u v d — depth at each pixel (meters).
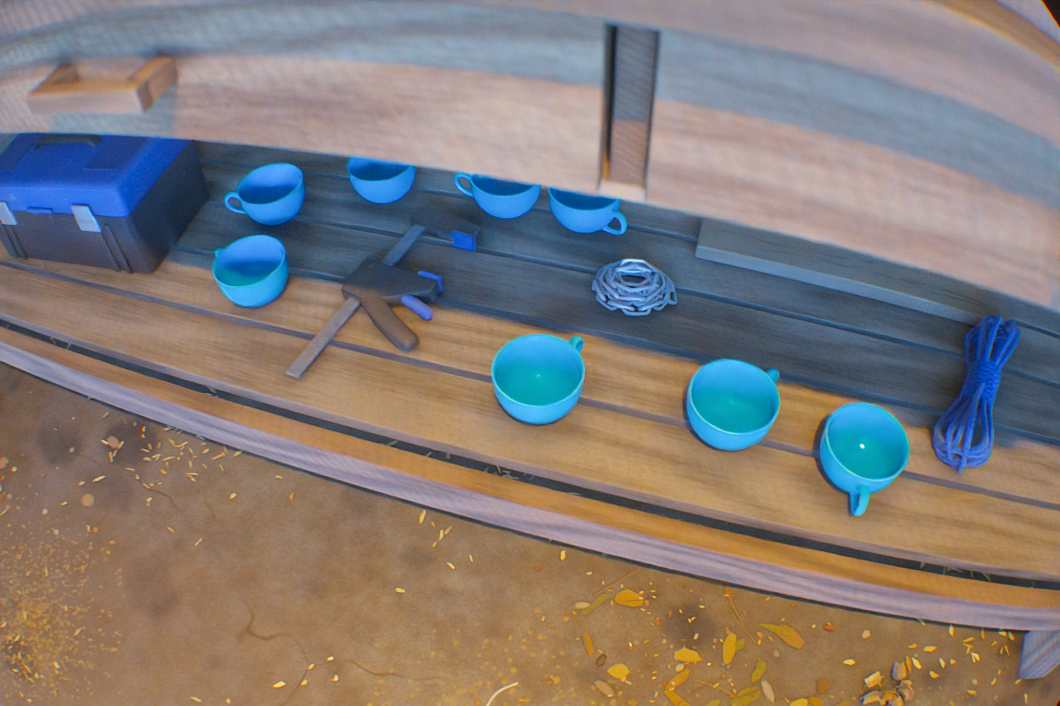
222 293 1.033
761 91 0.354
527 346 0.889
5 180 0.974
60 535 1.040
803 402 0.890
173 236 1.094
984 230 0.363
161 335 0.987
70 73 0.467
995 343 0.928
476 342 0.962
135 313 1.016
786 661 0.912
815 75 0.336
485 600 0.987
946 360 0.924
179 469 1.121
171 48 0.438
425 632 0.959
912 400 0.885
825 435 0.781
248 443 0.953
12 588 0.971
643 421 0.880
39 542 1.030
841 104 0.343
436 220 1.075
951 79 0.271
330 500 1.086
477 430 0.879
